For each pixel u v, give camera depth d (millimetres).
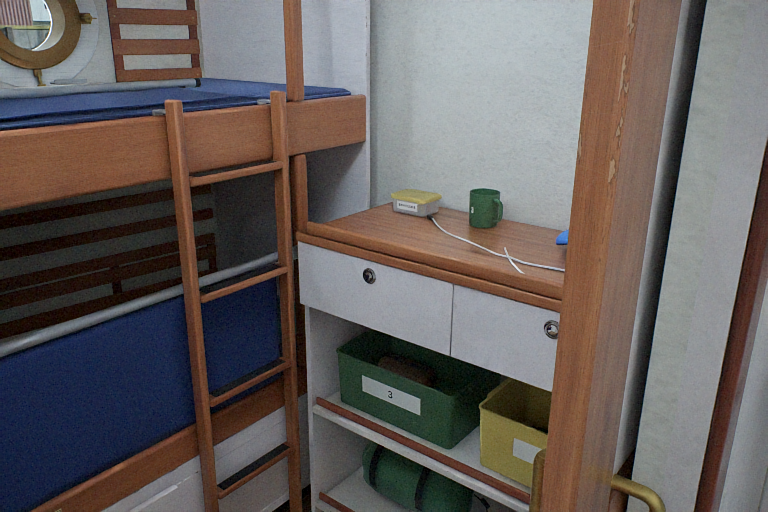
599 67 369
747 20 421
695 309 487
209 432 1640
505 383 1702
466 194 1910
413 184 2022
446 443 1701
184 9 2266
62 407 1379
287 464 1991
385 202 2110
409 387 1726
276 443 1930
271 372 1767
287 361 1816
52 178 1250
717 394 497
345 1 1884
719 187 456
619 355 465
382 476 1946
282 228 1711
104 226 2253
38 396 1332
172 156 1421
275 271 1700
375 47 1981
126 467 1523
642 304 516
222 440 1749
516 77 1722
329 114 1811
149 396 1548
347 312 1681
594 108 376
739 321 470
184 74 2314
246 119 1587
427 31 1855
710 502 519
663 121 430
